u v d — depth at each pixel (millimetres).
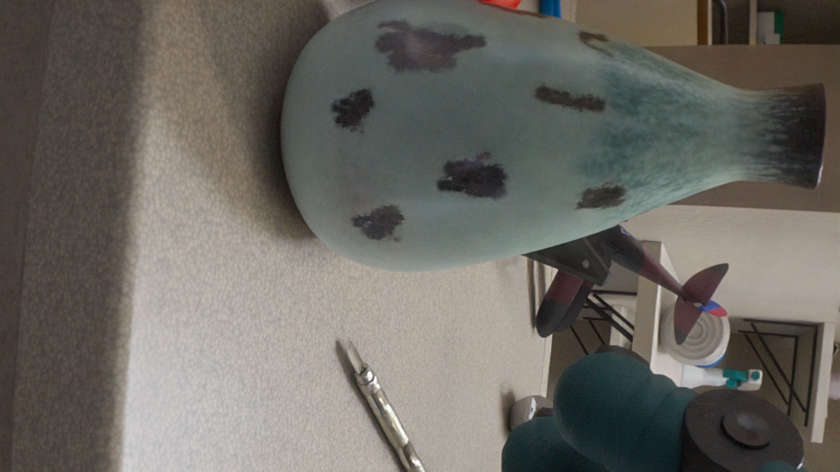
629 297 1142
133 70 155
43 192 167
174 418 176
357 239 192
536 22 168
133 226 157
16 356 173
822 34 2116
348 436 258
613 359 75
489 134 164
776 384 1566
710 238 569
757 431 66
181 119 165
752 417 68
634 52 163
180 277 172
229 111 180
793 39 2192
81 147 162
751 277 754
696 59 460
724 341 626
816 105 148
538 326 476
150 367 167
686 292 399
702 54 458
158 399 170
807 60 427
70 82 164
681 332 409
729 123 157
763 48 440
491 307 389
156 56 156
